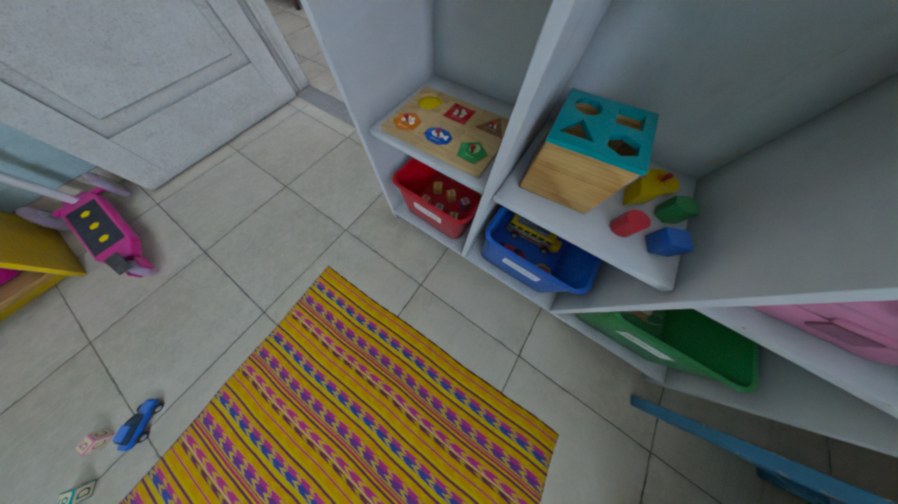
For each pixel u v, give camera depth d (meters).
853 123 0.213
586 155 0.253
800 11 0.211
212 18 0.750
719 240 0.267
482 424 0.523
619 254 0.305
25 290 0.617
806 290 0.176
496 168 0.274
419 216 0.684
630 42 0.291
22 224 0.698
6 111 0.543
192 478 0.485
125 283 0.685
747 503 0.463
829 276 0.169
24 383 0.569
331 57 0.298
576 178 0.287
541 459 0.495
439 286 0.674
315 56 1.281
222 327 0.626
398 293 0.665
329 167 0.894
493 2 0.343
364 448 0.506
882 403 0.230
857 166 0.192
